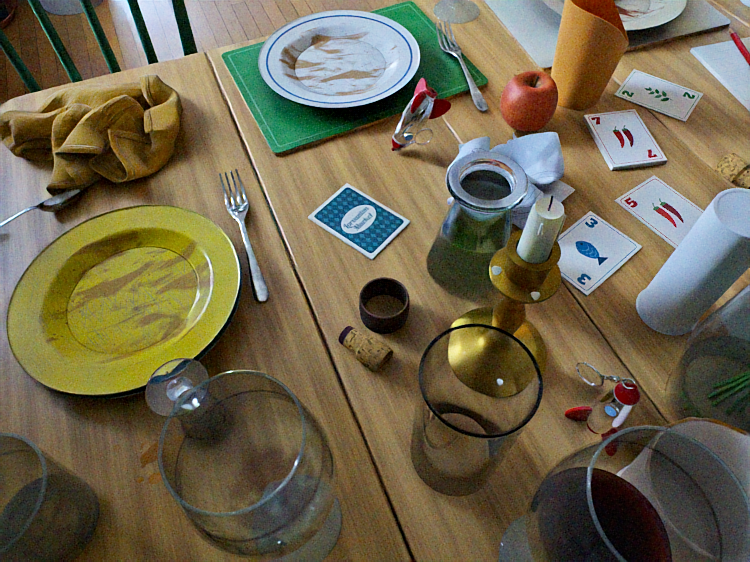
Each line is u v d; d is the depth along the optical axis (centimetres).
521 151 57.0
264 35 205.6
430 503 40.6
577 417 43.3
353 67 68.4
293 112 64.9
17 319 47.0
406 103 65.5
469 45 72.9
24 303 48.0
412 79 68.1
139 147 61.1
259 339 48.6
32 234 55.9
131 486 41.7
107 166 58.5
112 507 40.9
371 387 45.8
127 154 58.6
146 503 41.0
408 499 40.8
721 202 38.9
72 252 51.2
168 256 52.1
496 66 70.3
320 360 47.3
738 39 70.5
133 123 60.8
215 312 47.1
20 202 58.4
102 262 51.8
